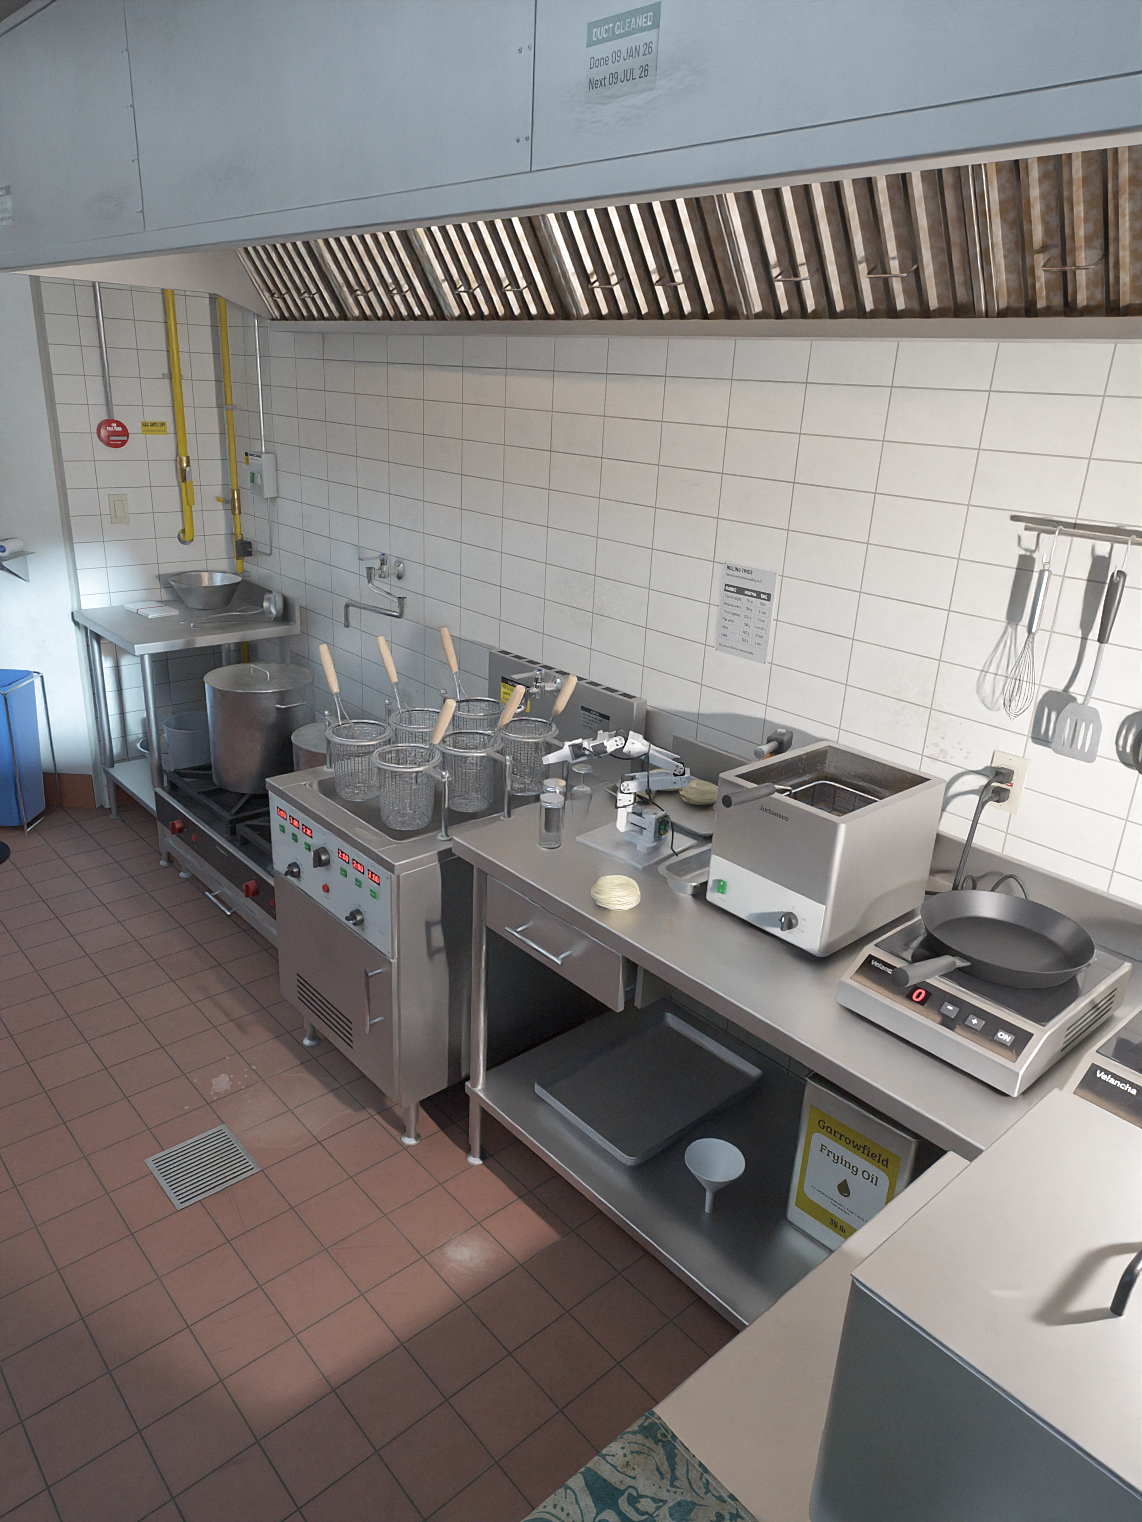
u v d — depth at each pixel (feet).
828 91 3.056
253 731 11.057
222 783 11.391
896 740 6.998
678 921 6.189
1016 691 6.305
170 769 13.473
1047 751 6.237
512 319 8.525
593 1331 6.751
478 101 4.172
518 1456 5.957
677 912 6.293
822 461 6.990
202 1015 9.768
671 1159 7.252
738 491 7.566
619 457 8.392
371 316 10.036
